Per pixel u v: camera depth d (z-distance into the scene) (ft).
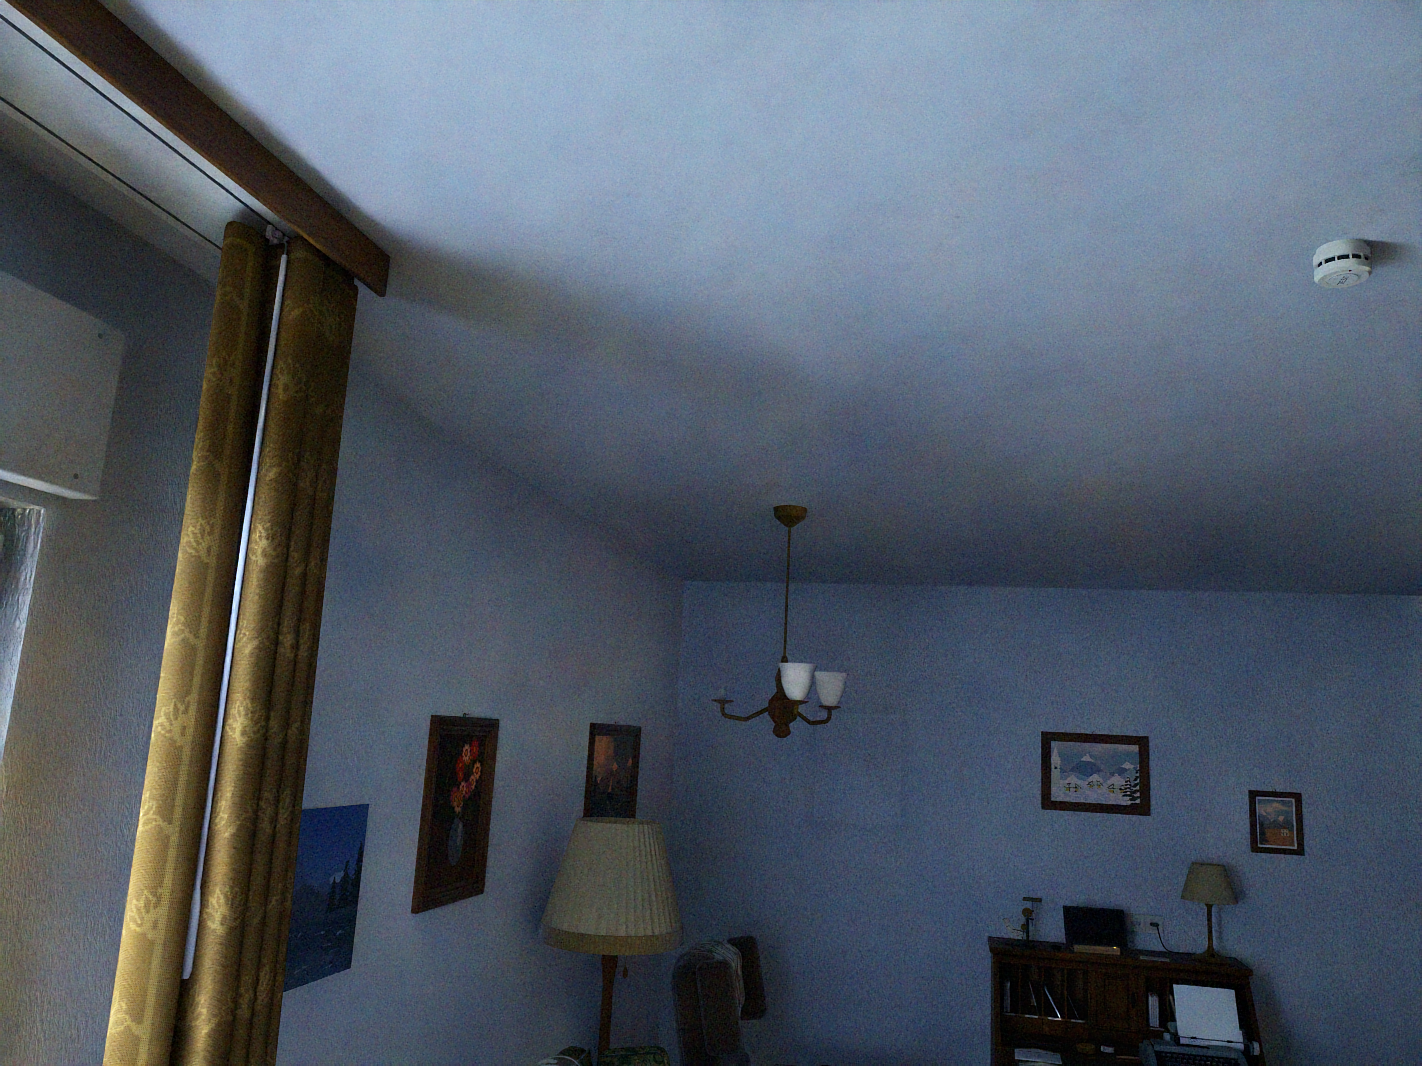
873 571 15.166
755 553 14.210
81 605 5.244
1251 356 6.431
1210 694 15.071
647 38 3.787
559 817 11.690
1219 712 14.998
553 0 3.613
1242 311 5.799
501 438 9.186
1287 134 4.148
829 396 7.607
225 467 4.883
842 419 8.130
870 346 6.610
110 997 5.434
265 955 4.907
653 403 7.986
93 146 4.597
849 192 4.775
